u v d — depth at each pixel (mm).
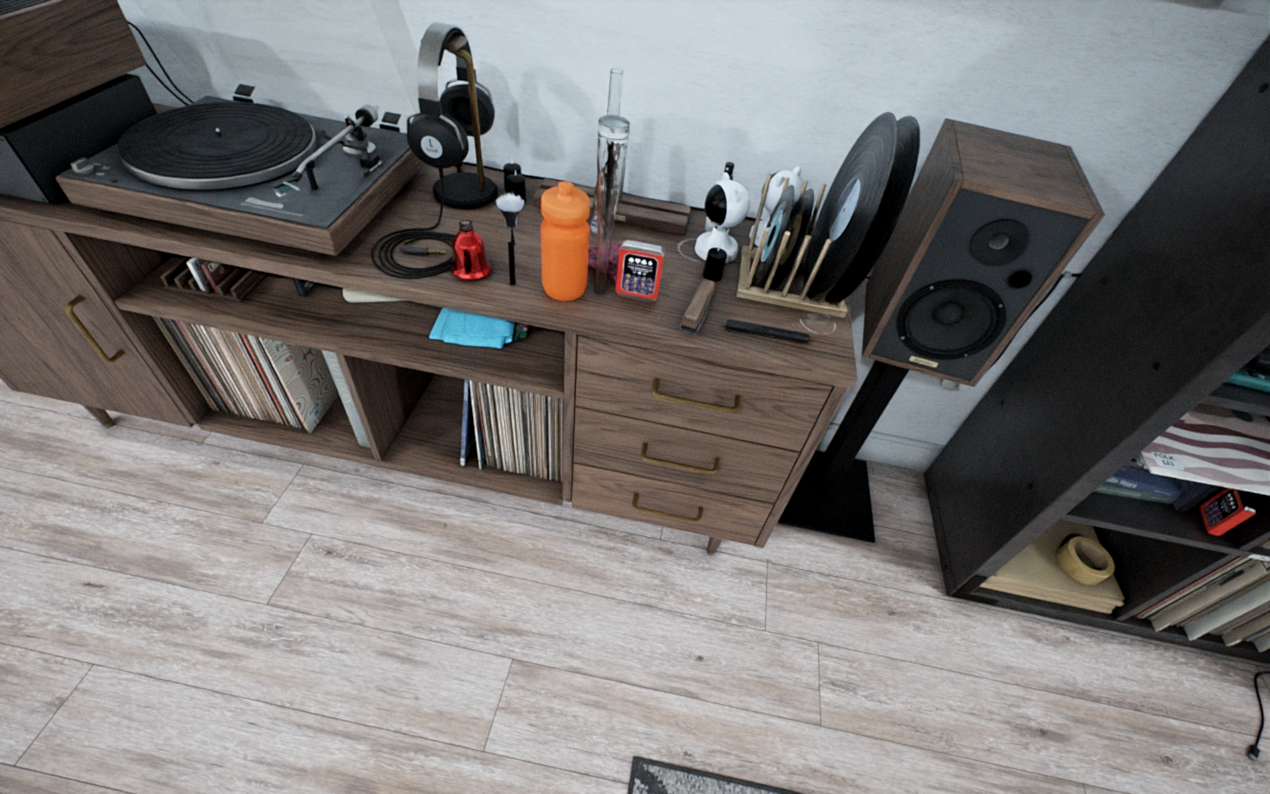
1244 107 912
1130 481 1208
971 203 894
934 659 1368
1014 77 1011
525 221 1110
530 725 1183
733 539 1320
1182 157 1013
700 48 1059
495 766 1129
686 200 1273
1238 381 942
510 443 1287
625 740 1184
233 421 1370
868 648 1368
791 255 965
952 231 931
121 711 1121
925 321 1069
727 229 1079
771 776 1171
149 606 1253
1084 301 1187
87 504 1389
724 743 1201
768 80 1078
